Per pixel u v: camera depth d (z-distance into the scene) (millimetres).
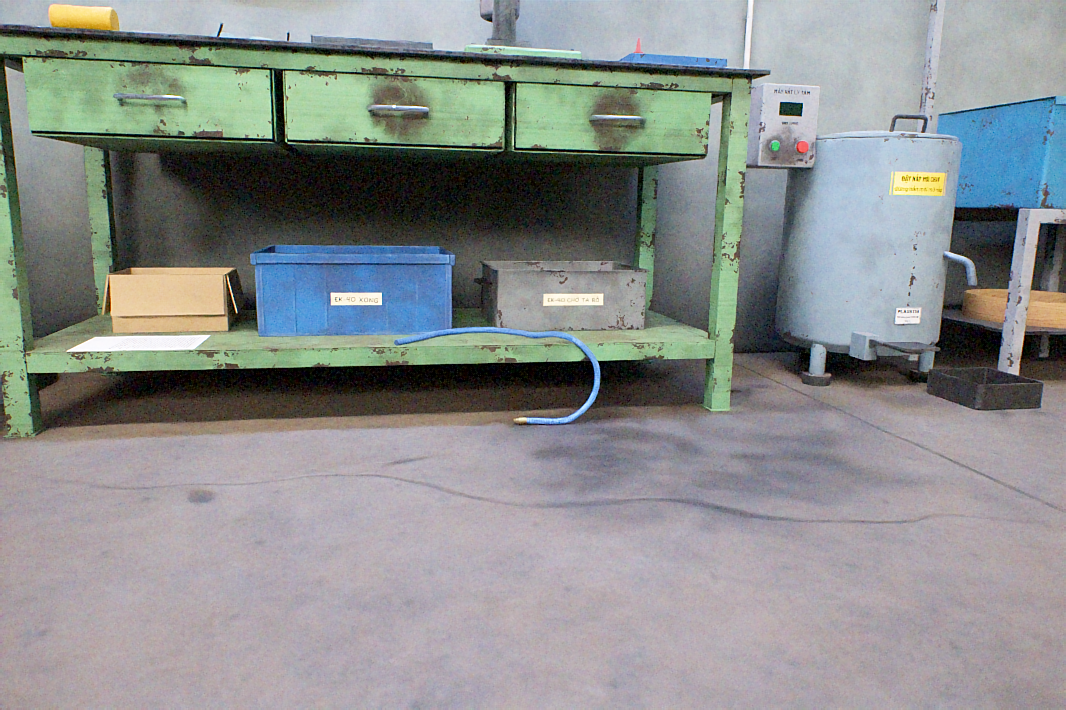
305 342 1768
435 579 1039
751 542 1174
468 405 1939
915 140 2044
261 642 883
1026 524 1263
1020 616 973
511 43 1863
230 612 945
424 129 1664
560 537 1178
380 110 1638
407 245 2418
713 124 2544
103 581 1015
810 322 2232
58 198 2196
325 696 789
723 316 1888
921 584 1052
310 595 990
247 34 2215
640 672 840
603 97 1728
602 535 1188
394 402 1954
